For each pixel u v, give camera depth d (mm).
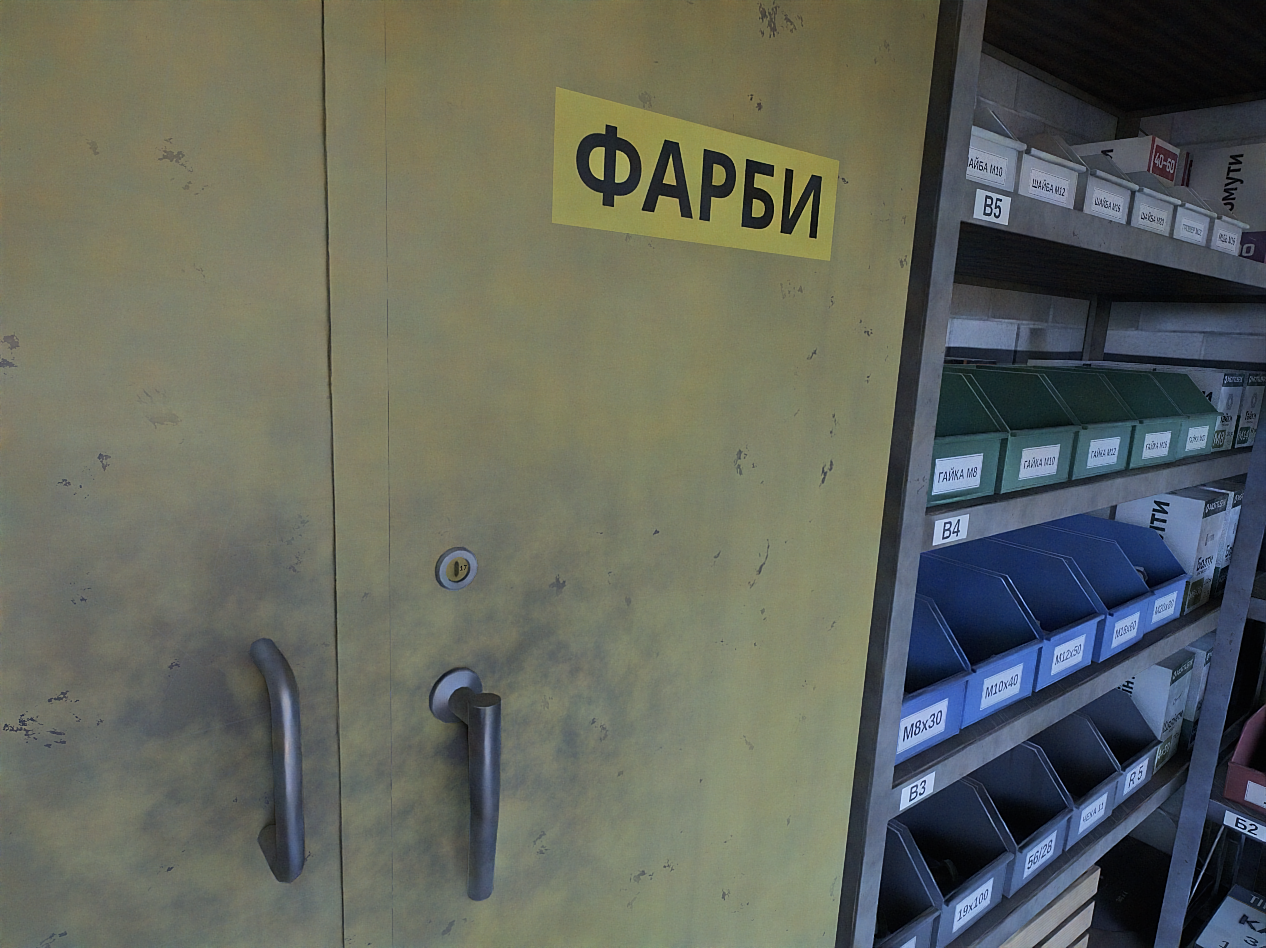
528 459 452
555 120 424
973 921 1019
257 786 389
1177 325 1749
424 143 384
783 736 651
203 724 369
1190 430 1198
